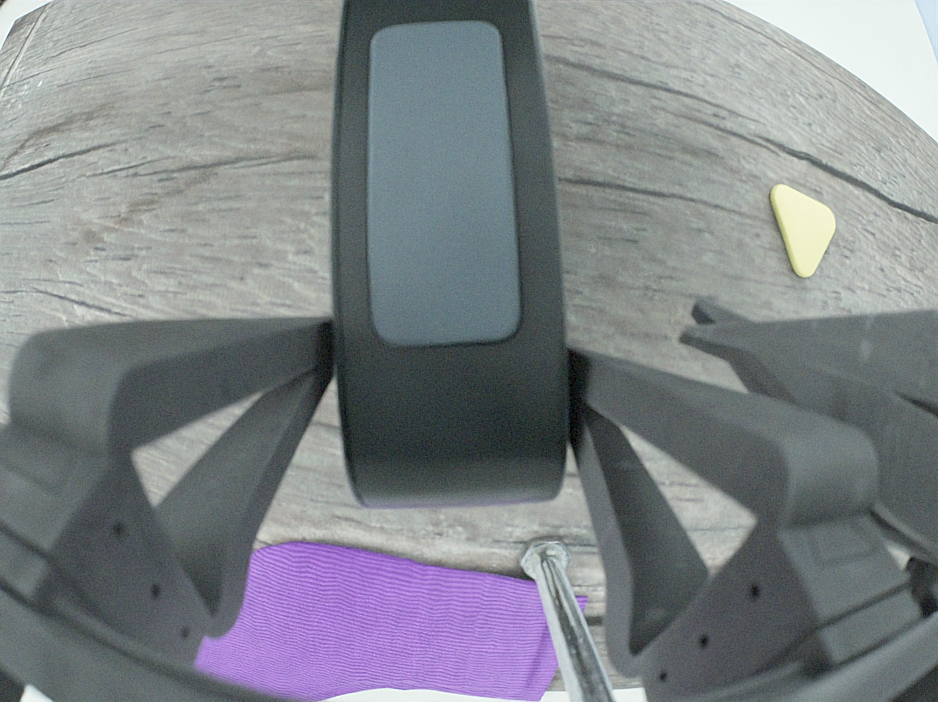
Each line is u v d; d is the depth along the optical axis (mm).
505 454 87
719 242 169
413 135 82
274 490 76
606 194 168
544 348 86
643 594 62
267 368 67
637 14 164
